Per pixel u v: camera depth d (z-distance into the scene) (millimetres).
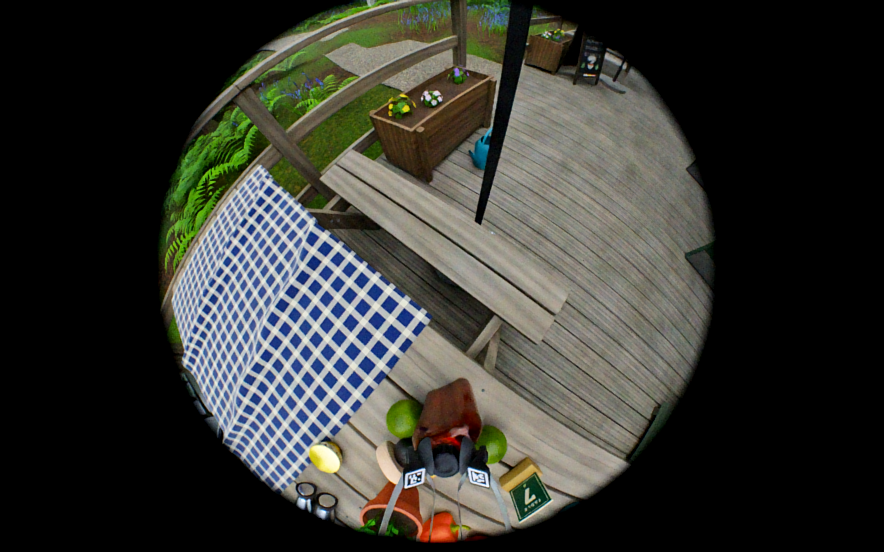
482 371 351
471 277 704
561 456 278
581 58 1433
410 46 2305
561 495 243
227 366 372
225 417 325
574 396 902
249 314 412
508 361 1003
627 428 774
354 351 374
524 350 1012
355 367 364
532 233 1210
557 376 949
